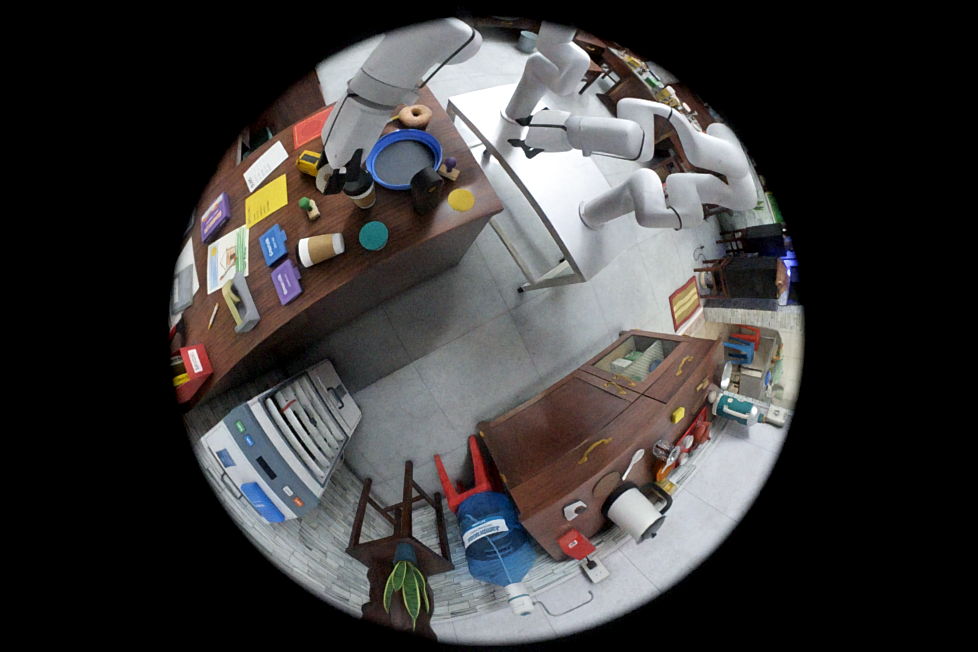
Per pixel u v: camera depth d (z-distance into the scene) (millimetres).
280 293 409
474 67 1105
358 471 1210
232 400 580
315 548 520
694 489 620
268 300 416
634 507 567
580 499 630
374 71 121
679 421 731
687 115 1031
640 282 1583
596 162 1415
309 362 1101
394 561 578
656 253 1616
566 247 731
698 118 1185
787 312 851
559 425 997
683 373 813
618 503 621
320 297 454
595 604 386
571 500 619
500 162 684
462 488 1304
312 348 1101
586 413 978
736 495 422
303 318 518
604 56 909
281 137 351
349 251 461
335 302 585
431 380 1279
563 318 1436
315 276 446
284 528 460
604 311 1511
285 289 412
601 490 643
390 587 445
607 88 1405
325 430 750
